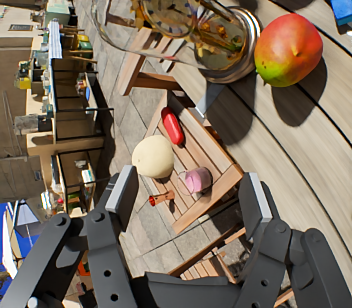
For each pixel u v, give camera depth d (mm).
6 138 5169
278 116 326
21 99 4500
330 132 255
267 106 340
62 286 65
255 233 88
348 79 215
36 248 62
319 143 273
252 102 363
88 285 4701
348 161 236
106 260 58
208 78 409
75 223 81
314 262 59
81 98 2732
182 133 671
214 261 618
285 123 317
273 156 346
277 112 326
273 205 92
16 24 3349
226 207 1135
